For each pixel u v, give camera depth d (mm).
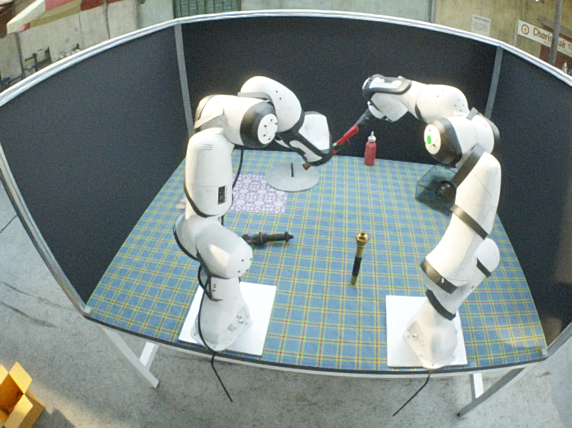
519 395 1291
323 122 1032
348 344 960
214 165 682
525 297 1021
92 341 1698
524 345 853
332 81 1622
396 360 887
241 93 729
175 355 1688
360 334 987
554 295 855
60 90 818
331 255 1273
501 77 1334
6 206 2897
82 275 1039
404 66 1494
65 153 905
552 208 940
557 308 817
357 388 1526
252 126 662
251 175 1739
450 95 678
